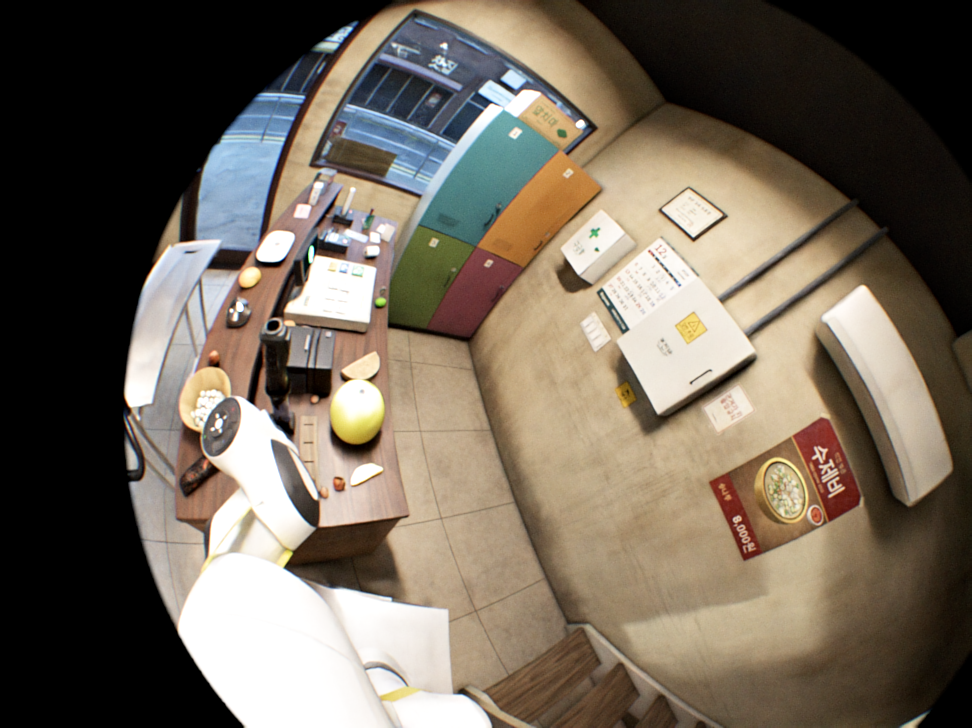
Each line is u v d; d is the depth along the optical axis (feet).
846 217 2.118
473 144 2.999
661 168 4.036
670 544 4.062
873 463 2.232
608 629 4.693
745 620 3.124
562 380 5.523
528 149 3.487
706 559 3.673
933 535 1.345
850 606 2.078
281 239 1.324
